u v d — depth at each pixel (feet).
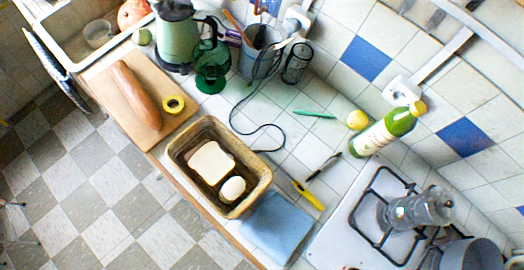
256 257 1.941
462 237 1.685
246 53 2.488
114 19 4.247
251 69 2.628
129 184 5.139
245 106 2.636
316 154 2.327
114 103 2.685
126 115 2.607
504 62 1.137
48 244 4.590
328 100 2.594
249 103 2.649
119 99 2.705
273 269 1.878
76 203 4.994
